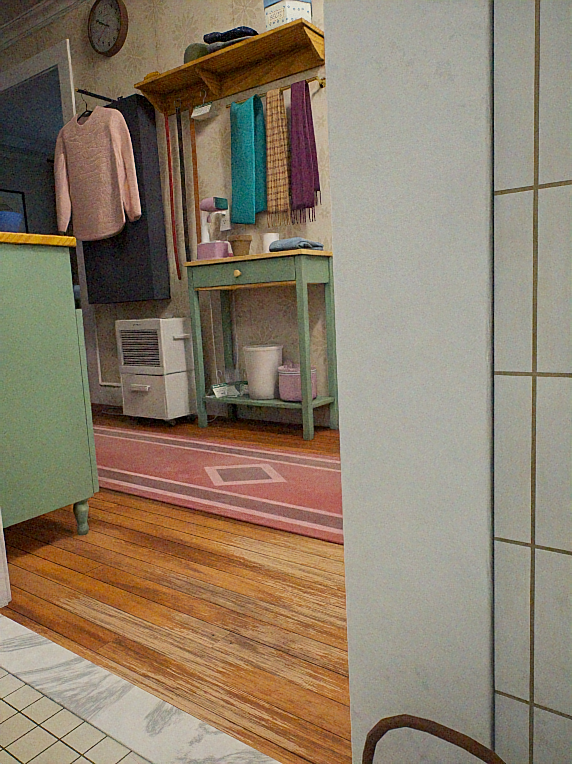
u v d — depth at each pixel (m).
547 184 0.323
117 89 3.208
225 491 1.808
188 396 2.880
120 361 2.923
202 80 2.802
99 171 2.984
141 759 0.756
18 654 0.998
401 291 0.377
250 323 2.887
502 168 0.336
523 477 0.354
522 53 0.321
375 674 0.432
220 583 1.224
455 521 0.377
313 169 2.504
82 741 0.793
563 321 0.328
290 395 2.507
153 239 3.054
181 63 2.912
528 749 0.376
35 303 1.375
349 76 0.377
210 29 2.776
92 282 3.355
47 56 3.497
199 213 2.911
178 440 2.534
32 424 1.381
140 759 0.756
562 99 0.313
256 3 2.605
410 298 0.374
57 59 3.446
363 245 0.388
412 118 0.356
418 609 0.402
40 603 1.178
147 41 3.026
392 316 0.383
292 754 0.752
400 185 0.367
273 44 2.450
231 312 2.950
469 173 0.341
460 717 0.395
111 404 3.613
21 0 3.352
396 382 0.388
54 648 1.010
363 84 0.372
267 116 2.553
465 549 0.376
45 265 1.392
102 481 1.980
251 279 2.495
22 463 1.364
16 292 1.336
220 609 1.119
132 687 0.895
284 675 0.912
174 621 1.085
